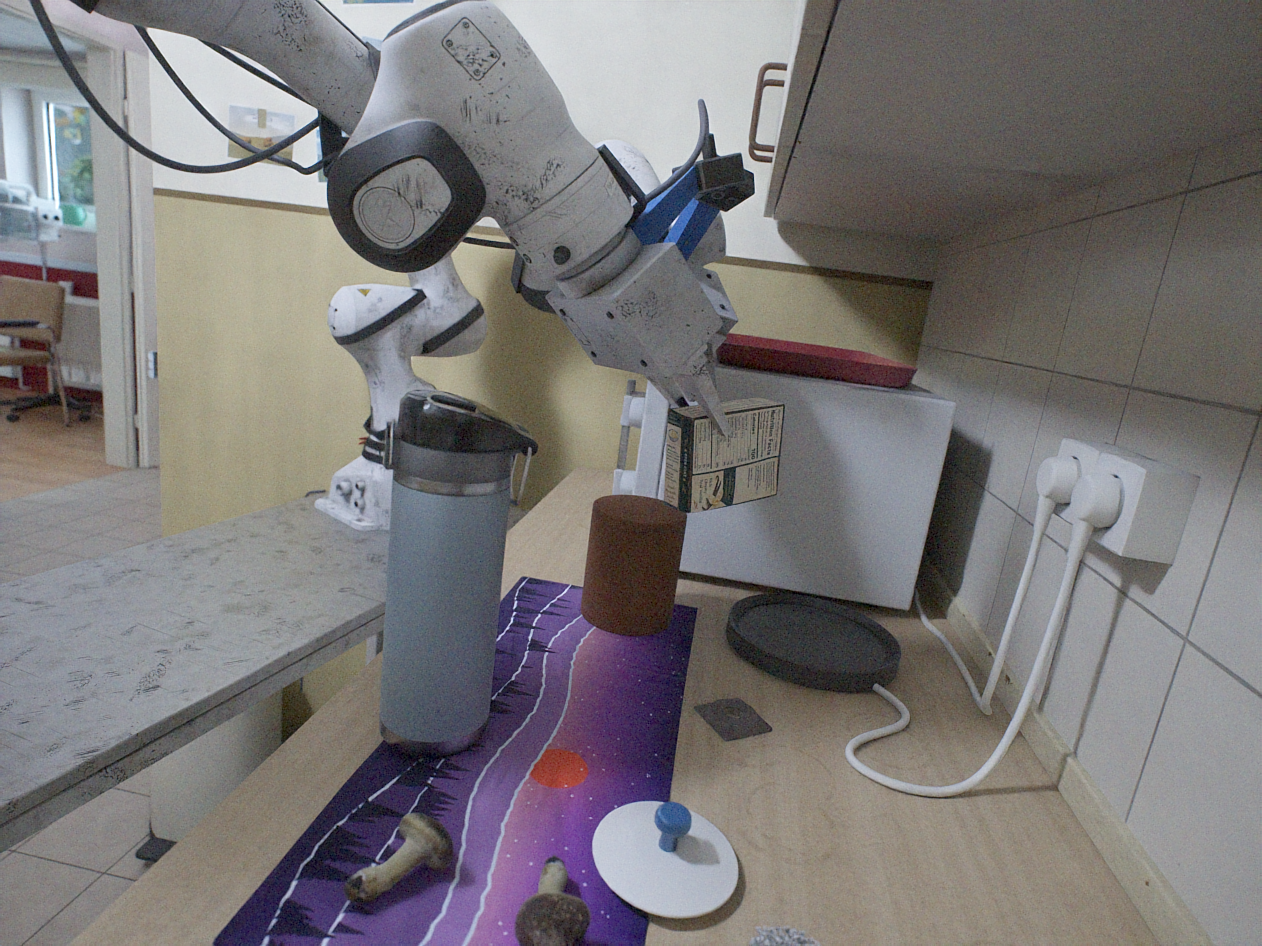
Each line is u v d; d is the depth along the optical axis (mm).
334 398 1502
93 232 4645
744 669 703
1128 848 475
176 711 660
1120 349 598
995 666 616
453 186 462
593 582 742
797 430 841
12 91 4642
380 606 919
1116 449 561
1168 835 452
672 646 730
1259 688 399
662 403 861
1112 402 598
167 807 1440
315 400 1510
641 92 1283
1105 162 601
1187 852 434
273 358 1505
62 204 4684
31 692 662
